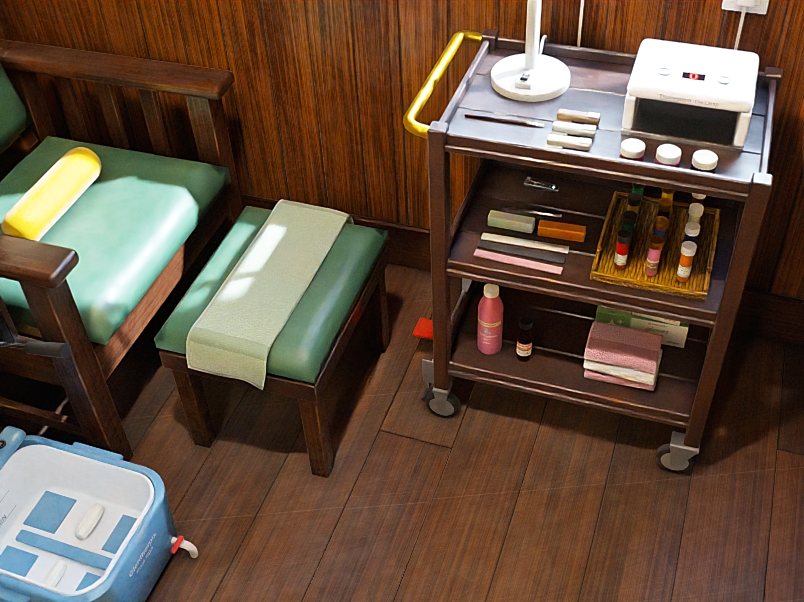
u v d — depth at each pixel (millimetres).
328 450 2065
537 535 1973
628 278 1817
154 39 2365
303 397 1906
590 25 1956
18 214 2005
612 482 2060
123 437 2110
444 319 1976
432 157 1704
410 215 2475
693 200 1903
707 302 1787
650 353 1978
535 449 2133
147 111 2290
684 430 2153
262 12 2207
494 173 2108
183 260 2217
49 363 1945
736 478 2052
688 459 2022
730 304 1700
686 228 1808
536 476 2081
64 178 2102
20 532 1964
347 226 2126
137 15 2332
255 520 2031
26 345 1819
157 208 2122
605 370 2003
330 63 2238
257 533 2007
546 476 2079
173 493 2091
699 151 1591
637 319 2088
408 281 2553
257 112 2414
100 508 1984
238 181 2601
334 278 2005
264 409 2253
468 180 2335
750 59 1661
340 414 2232
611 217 1958
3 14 2476
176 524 2031
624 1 1897
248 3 2201
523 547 1954
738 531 1956
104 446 2066
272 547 1981
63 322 1813
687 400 1997
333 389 2289
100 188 2200
